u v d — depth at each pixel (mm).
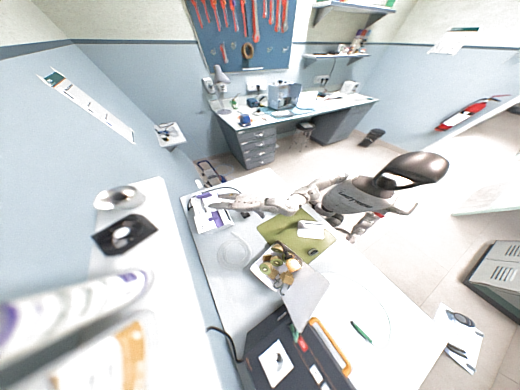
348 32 1364
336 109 1493
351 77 1918
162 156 894
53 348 149
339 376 291
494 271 1004
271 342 321
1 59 307
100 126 486
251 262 503
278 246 501
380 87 2034
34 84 345
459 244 1291
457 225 1424
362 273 486
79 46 769
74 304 122
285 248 531
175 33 882
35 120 289
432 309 976
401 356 360
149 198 310
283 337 327
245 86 1372
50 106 346
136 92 1044
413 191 1733
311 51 1363
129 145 588
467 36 1300
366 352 364
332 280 470
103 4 697
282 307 409
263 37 1090
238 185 761
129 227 243
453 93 1546
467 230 1388
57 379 97
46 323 105
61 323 113
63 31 711
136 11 754
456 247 1272
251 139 1329
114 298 152
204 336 178
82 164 324
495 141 2642
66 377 100
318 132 2294
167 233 256
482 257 1207
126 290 166
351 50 1407
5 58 318
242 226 598
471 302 1006
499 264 1034
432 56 1519
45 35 540
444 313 948
